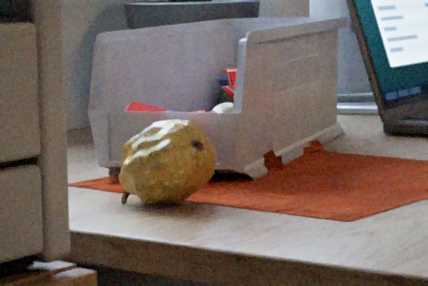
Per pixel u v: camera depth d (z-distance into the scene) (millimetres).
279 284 789
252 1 1449
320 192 1012
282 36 1145
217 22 1391
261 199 986
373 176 1087
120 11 1556
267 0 1819
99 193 1034
